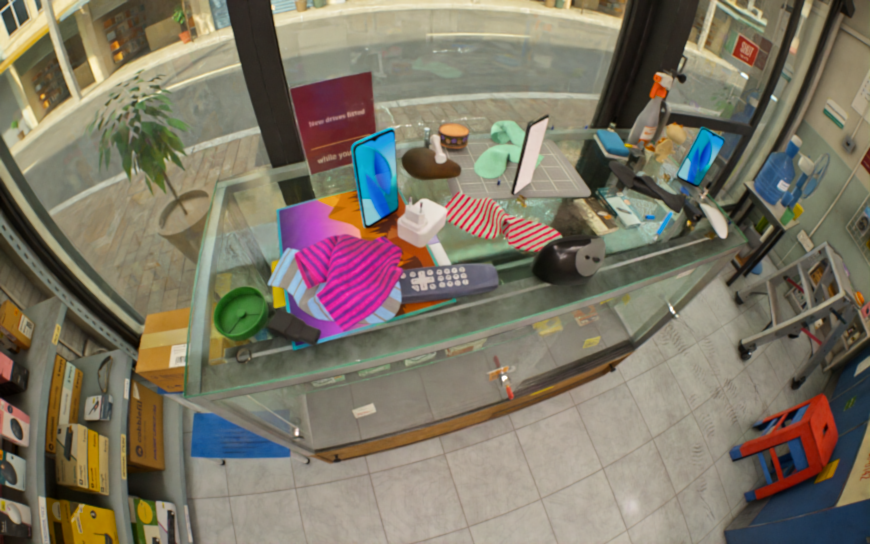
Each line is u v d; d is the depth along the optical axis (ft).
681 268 1.742
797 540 1.308
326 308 1.461
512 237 1.775
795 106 3.657
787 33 1.875
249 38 1.824
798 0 1.297
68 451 1.710
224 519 3.178
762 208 4.247
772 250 5.930
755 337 4.151
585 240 1.505
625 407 4.153
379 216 1.795
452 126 2.247
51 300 1.946
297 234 1.778
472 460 3.825
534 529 3.269
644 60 2.575
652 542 2.939
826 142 3.297
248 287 1.501
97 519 1.558
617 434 3.928
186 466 3.523
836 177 3.293
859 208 2.722
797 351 4.394
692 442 3.716
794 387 3.827
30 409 1.312
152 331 2.525
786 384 3.999
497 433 4.027
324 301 1.454
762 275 5.690
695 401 4.100
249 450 3.135
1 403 0.972
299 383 1.414
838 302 2.479
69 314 2.965
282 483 3.562
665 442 3.779
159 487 2.973
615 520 3.222
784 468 2.734
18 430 1.072
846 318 2.419
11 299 1.881
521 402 3.958
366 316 1.464
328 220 1.842
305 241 1.746
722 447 3.577
